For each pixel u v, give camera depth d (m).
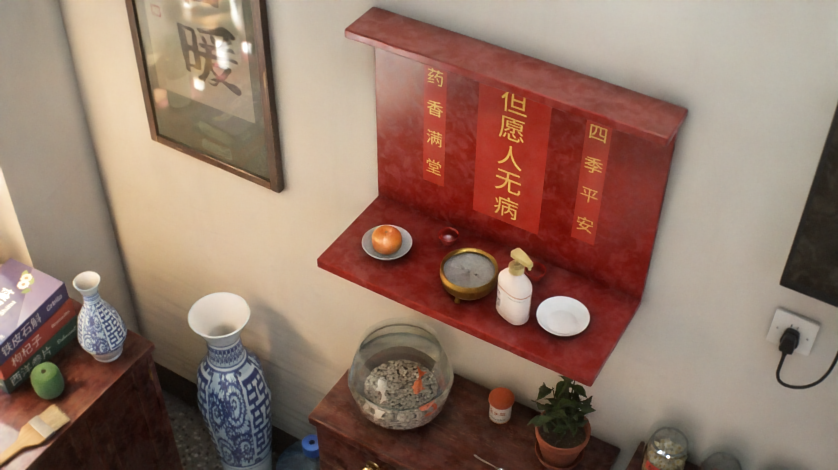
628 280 2.042
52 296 2.541
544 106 1.896
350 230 2.204
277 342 2.919
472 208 2.157
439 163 2.129
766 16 1.574
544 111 1.903
